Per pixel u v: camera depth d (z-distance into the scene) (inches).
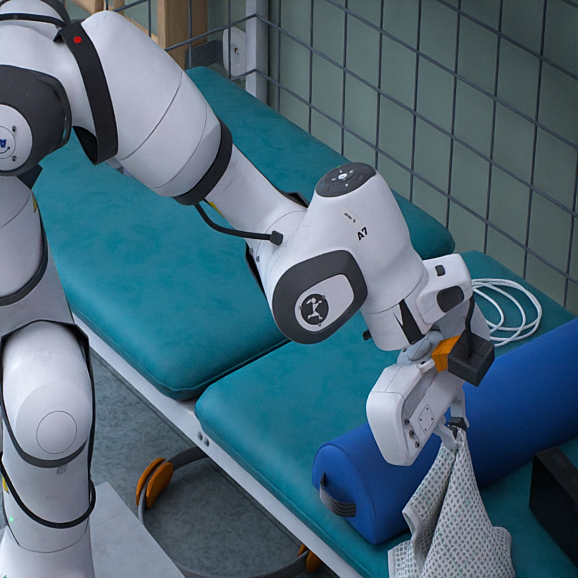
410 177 128.72
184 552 120.62
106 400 133.79
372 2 128.66
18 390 80.14
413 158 127.94
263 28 139.59
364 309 79.71
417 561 85.24
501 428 91.40
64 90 73.56
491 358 79.25
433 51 124.60
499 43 116.98
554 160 117.47
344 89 132.39
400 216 78.50
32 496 84.73
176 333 102.95
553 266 118.34
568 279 117.97
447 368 81.92
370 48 130.36
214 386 99.46
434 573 83.68
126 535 96.38
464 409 83.26
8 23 74.91
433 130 127.05
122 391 134.61
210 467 127.51
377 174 77.98
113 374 136.26
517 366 93.52
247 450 95.94
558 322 103.12
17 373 80.59
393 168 132.11
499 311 103.58
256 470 95.35
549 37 114.57
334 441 89.50
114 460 128.31
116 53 73.41
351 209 77.14
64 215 112.90
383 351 101.04
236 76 139.79
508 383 92.58
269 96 142.76
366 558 89.21
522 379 92.92
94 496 86.83
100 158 74.83
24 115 72.28
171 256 108.88
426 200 129.94
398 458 80.40
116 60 73.40
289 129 121.25
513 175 119.12
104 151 74.64
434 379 81.40
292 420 96.44
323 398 97.71
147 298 105.67
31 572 86.80
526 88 117.76
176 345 102.19
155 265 108.18
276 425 96.23
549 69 115.42
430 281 79.56
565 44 113.53
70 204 113.82
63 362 80.52
